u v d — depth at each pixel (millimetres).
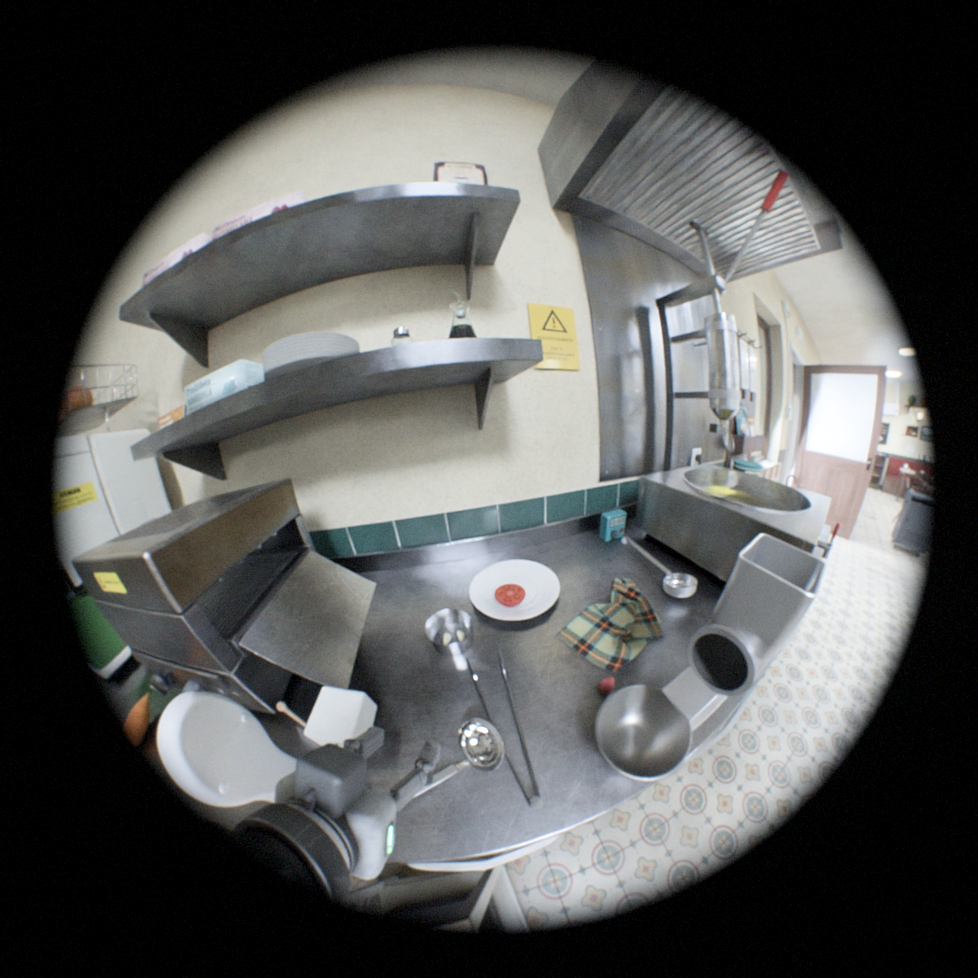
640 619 362
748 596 118
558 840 242
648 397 675
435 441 576
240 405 236
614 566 545
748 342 701
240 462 439
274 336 378
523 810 110
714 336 385
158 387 257
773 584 97
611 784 120
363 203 185
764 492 457
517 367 389
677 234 392
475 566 624
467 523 656
